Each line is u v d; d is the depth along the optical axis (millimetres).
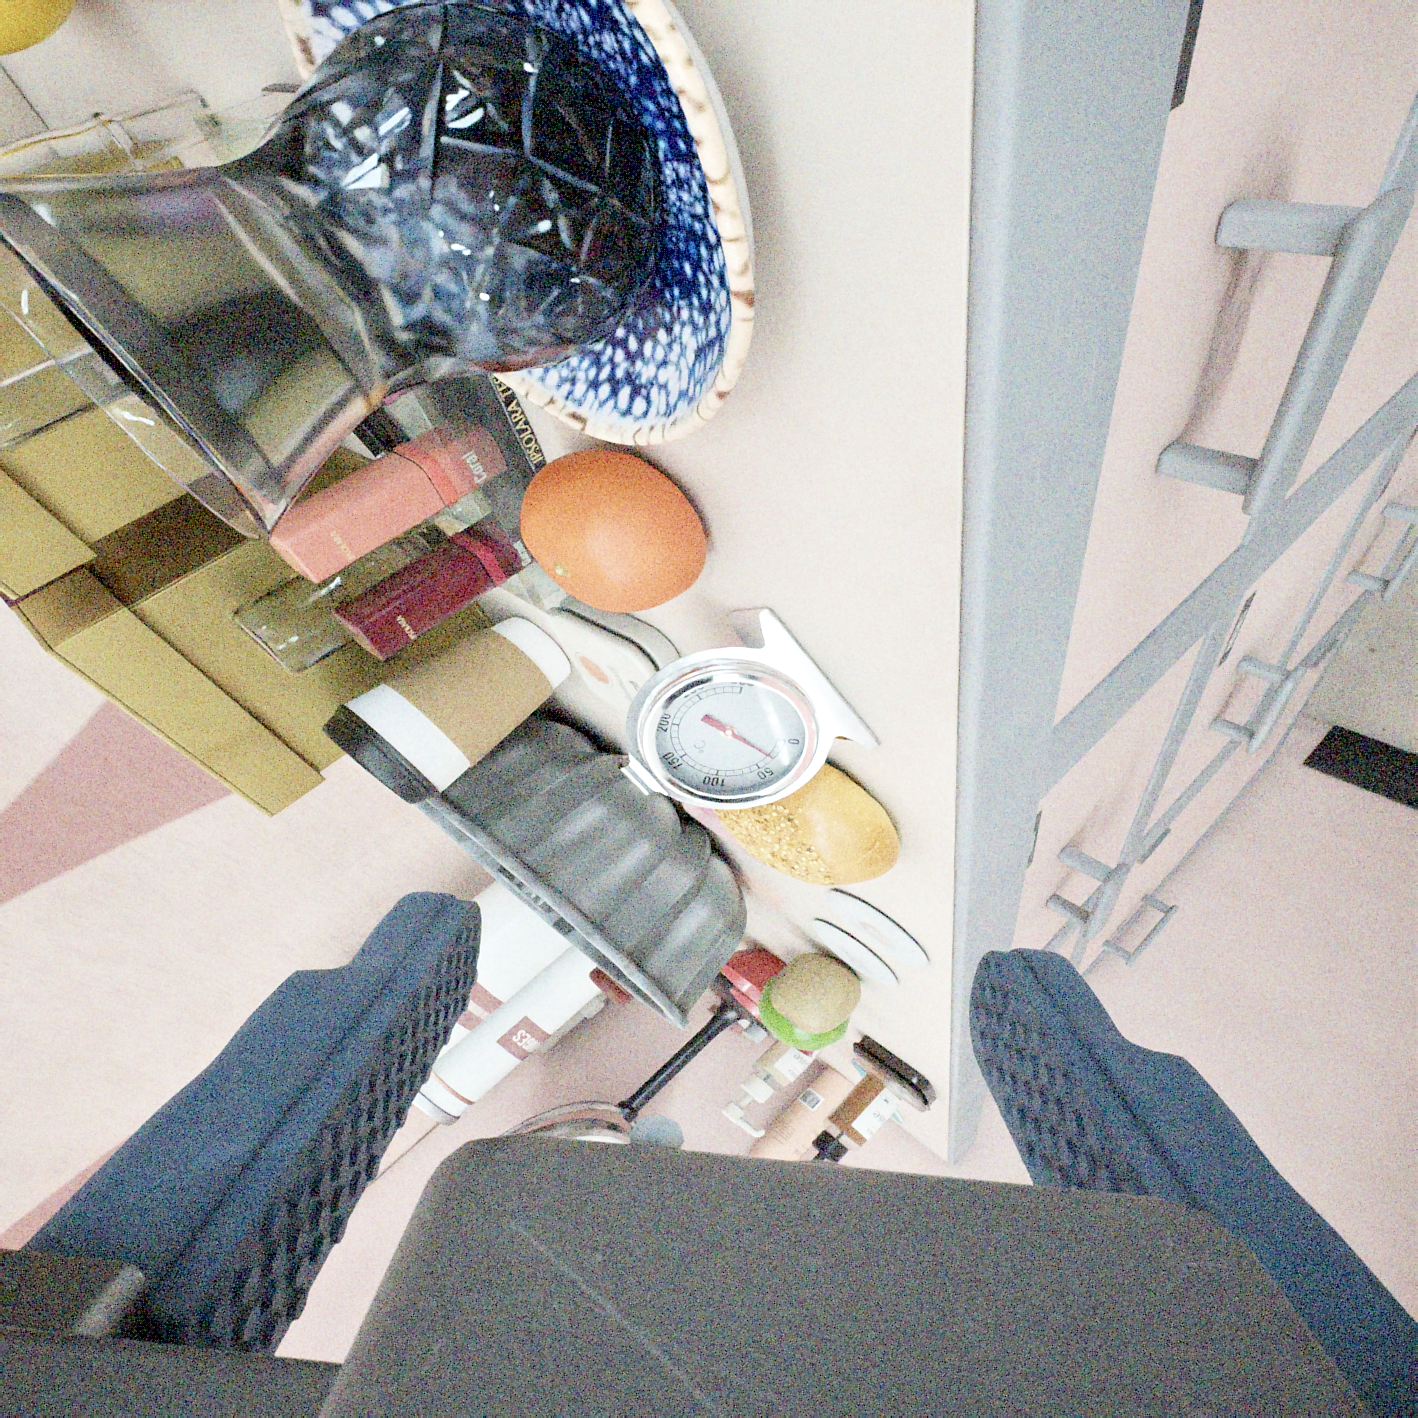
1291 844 1091
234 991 720
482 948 735
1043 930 635
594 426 190
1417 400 508
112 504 341
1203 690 541
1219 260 230
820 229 141
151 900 620
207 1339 62
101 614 353
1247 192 219
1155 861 892
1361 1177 851
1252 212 211
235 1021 739
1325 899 1038
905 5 108
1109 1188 84
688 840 487
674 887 464
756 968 660
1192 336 244
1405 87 252
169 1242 64
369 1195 1015
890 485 176
